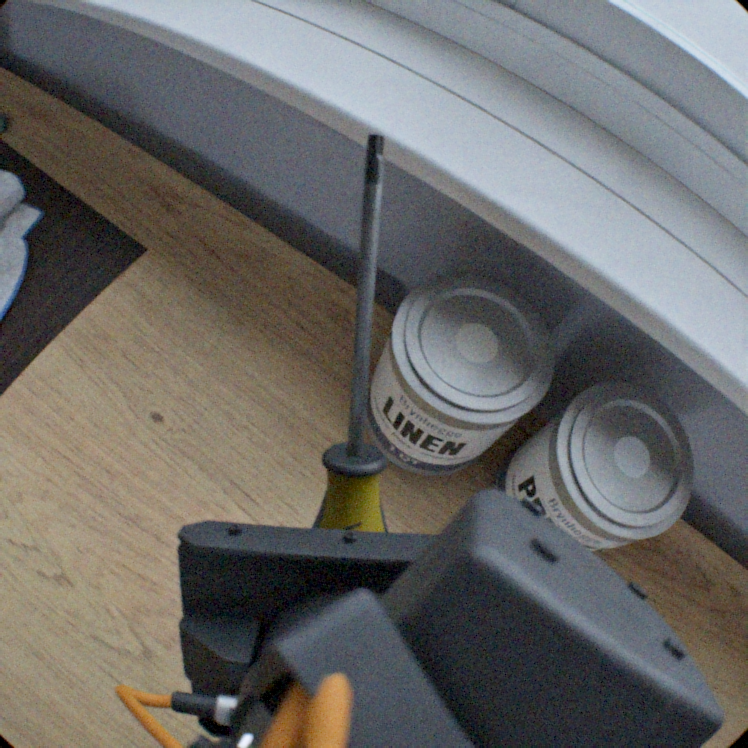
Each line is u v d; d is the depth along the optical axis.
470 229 0.436
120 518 0.406
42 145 0.543
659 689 0.069
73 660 0.353
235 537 0.184
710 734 0.066
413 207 0.455
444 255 0.477
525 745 0.073
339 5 0.377
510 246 0.424
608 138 0.355
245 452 0.444
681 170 0.343
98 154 0.546
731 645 0.427
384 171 0.443
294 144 0.478
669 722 0.068
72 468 0.415
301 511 0.432
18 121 0.555
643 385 0.443
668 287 0.306
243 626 0.185
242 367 0.473
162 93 0.524
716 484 0.468
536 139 0.340
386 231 0.497
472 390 0.357
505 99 0.353
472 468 0.467
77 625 0.366
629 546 0.458
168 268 0.501
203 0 0.363
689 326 0.297
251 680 0.147
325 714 0.062
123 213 0.519
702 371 0.302
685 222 0.334
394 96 0.336
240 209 0.608
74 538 0.393
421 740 0.067
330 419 0.466
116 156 0.548
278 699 0.116
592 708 0.071
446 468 0.443
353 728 0.064
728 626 0.435
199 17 0.351
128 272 0.493
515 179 0.320
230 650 0.170
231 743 0.084
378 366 0.420
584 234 0.311
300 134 0.464
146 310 0.481
